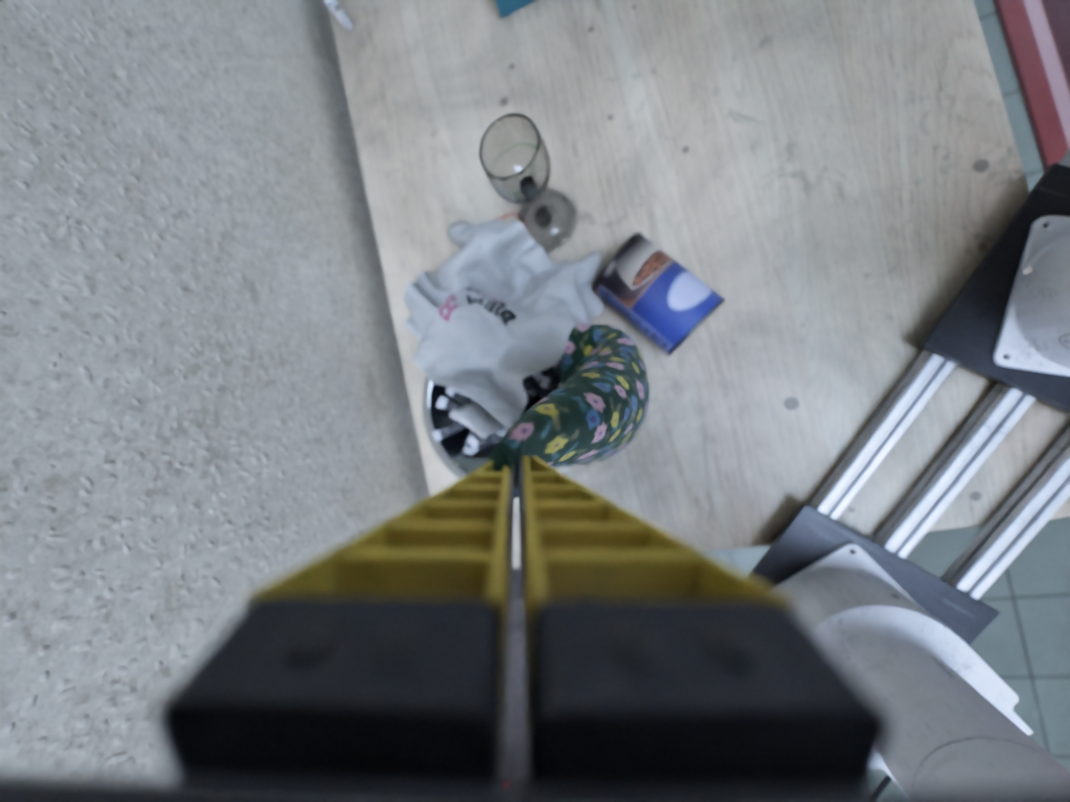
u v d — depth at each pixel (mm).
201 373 307
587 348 346
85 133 265
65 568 212
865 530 378
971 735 206
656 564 51
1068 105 816
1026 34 833
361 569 52
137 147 296
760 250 398
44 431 216
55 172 245
